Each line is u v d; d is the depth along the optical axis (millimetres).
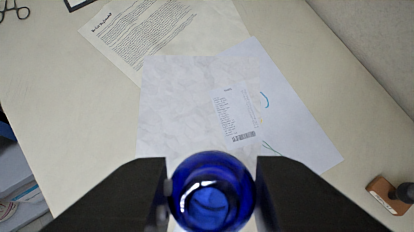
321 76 481
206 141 454
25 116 477
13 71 501
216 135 457
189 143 454
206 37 506
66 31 520
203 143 453
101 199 76
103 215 70
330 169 439
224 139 454
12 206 1199
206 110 469
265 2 524
